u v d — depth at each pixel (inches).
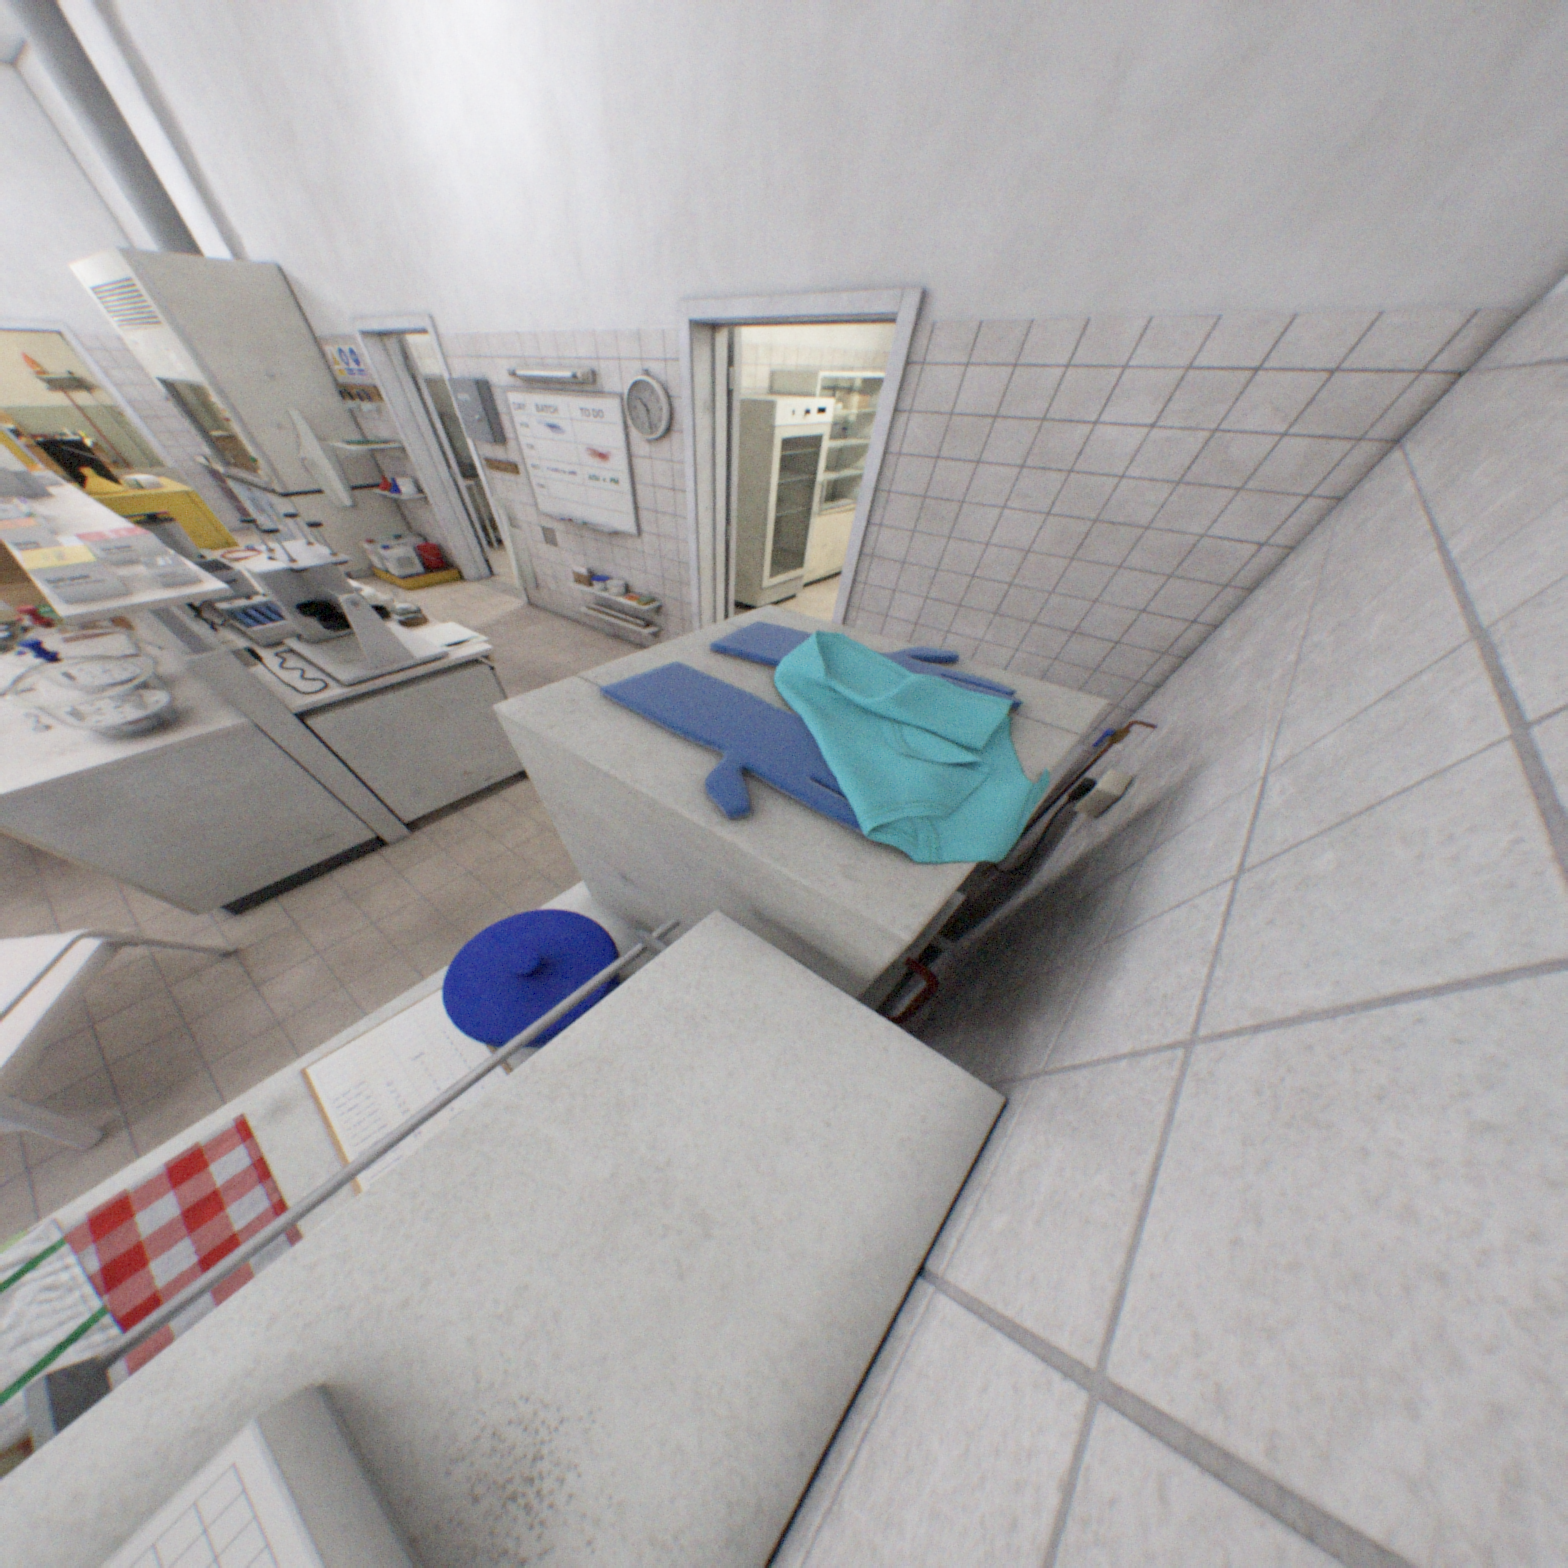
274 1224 12.72
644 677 23.83
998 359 60.70
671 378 87.69
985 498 71.02
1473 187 38.41
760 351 132.73
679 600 125.06
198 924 73.39
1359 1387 4.12
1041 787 18.82
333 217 111.19
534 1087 13.73
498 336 104.75
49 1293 23.11
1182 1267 6.13
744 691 22.98
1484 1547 3.15
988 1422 6.86
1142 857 19.93
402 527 189.43
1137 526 63.11
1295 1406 4.36
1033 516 68.97
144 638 76.87
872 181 57.48
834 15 51.37
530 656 142.38
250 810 66.73
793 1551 8.16
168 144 129.05
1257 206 44.25
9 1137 53.11
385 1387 9.67
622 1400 9.61
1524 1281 3.79
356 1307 10.48
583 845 29.78
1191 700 38.49
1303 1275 5.01
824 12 51.63
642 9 59.63
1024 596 76.36
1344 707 14.06
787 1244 11.36
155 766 56.71
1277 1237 5.47
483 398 116.32
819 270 65.70
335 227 112.80
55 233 166.56
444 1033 32.42
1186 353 51.78
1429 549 17.76
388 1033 32.35
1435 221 40.08
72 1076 57.69
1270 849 11.78
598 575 135.43
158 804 59.11
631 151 69.60
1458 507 18.42
